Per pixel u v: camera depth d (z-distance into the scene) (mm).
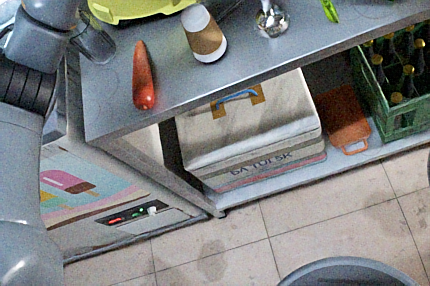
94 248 1415
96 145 755
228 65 694
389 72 1253
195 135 1115
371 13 641
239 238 1386
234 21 727
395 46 1257
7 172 347
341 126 1296
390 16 627
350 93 1313
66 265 1572
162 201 1144
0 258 269
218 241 1406
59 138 723
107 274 1499
